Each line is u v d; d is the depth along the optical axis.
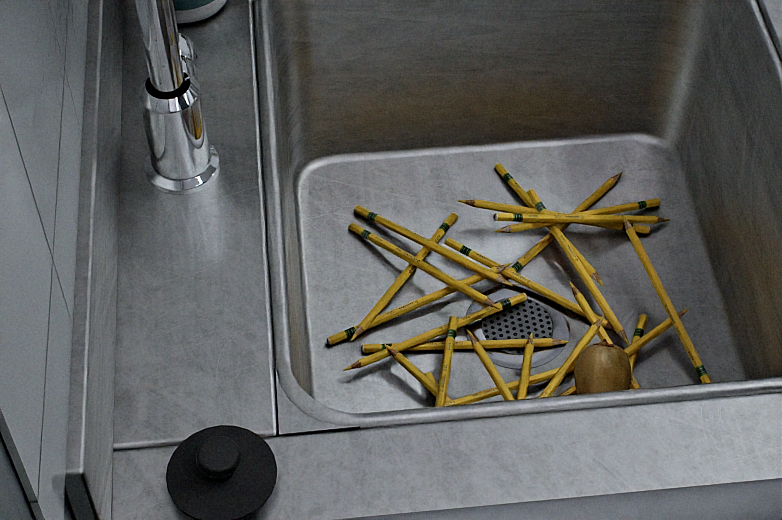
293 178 1.298
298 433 0.869
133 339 0.912
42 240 0.735
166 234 0.968
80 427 0.765
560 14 1.219
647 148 1.330
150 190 0.993
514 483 0.845
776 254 1.081
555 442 0.863
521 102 1.294
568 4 1.212
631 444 0.862
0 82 0.661
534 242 1.258
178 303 0.930
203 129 0.970
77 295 0.821
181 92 0.971
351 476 0.848
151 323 0.920
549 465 0.852
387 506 0.835
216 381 0.892
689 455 0.856
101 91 0.938
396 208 1.284
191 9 1.088
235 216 0.978
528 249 1.253
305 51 1.218
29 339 0.680
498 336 1.193
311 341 1.190
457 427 0.870
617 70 1.276
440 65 1.250
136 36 1.094
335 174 1.310
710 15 1.199
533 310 1.210
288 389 0.888
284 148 1.166
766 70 1.079
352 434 0.867
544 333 1.195
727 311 1.203
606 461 0.854
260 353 0.905
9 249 0.651
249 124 1.034
